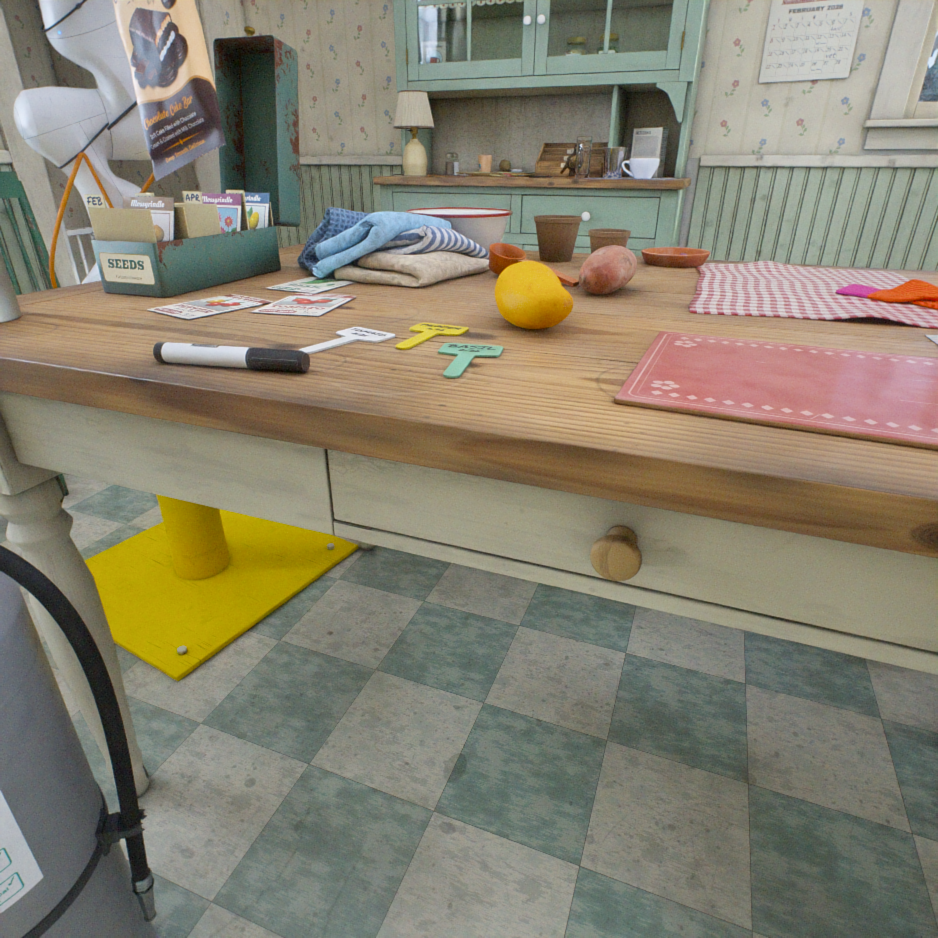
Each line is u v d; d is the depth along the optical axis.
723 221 2.479
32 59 3.225
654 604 0.458
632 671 1.213
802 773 1.011
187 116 0.465
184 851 0.892
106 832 0.570
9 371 0.538
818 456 0.356
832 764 1.026
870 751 1.049
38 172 2.089
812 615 0.415
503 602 1.403
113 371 0.497
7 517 0.716
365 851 0.893
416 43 2.332
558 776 1.004
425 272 0.829
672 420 0.406
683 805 0.959
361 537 0.539
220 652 1.256
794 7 2.137
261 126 0.979
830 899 0.837
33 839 0.487
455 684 1.181
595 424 0.399
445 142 2.719
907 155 2.180
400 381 0.477
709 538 0.419
